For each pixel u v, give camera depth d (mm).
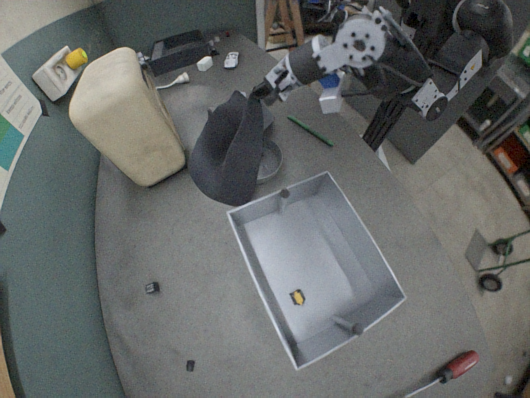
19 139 160
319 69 203
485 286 820
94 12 428
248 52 652
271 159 377
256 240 298
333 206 295
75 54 251
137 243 298
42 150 213
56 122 258
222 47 697
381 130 577
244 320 242
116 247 293
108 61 198
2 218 115
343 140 403
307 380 196
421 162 1419
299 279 267
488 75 555
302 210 321
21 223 146
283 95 247
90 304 222
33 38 160
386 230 301
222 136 369
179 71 599
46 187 212
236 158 323
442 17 200
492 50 146
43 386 68
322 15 429
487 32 126
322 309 244
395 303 185
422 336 208
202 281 270
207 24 776
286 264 279
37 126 203
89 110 162
